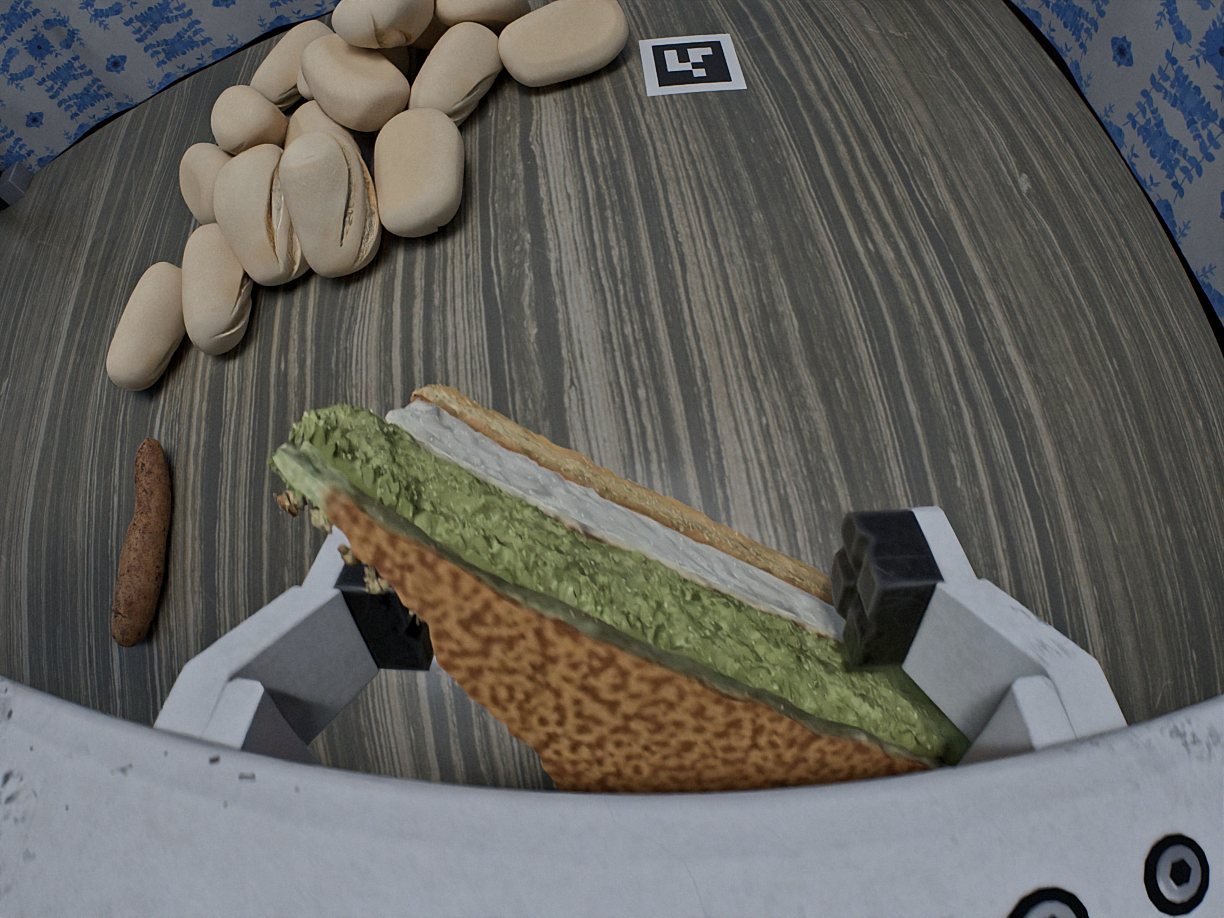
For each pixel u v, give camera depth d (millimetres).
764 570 110
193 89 518
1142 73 301
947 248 349
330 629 79
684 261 365
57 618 349
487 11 386
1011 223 349
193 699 62
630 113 409
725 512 318
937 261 347
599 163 397
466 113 407
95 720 51
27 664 341
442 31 428
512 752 294
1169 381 303
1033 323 327
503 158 409
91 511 371
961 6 423
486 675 73
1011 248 344
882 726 79
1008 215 351
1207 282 310
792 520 313
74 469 385
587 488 107
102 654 336
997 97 384
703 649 77
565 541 86
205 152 387
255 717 61
